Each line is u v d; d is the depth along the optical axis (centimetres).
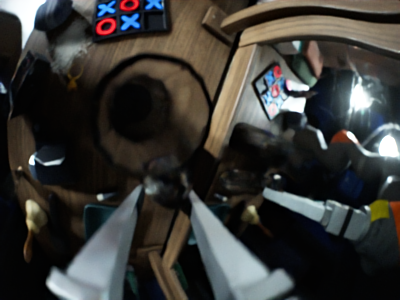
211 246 5.9
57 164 14.1
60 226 19.9
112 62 17.6
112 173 25.1
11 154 8.7
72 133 18.2
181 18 19.4
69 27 9.2
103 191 25.2
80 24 10.4
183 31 20.9
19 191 11.2
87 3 8.0
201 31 22.5
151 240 38.4
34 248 50.5
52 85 12.8
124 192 28.0
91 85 17.3
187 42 22.4
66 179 15.7
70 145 17.9
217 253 5.4
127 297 56.1
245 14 16.3
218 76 28.9
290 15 11.0
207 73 27.3
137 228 33.7
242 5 22.7
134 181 28.4
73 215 22.4
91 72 16.4
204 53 25.0
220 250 5.6
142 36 18.0
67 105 16.0
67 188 20.3
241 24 18.9
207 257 6.2
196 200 11.0
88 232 24.9
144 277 46.4
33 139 13.1
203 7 19.8
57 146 15.0
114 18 13.6
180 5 17.7
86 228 23.5
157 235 38.8
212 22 21.1
